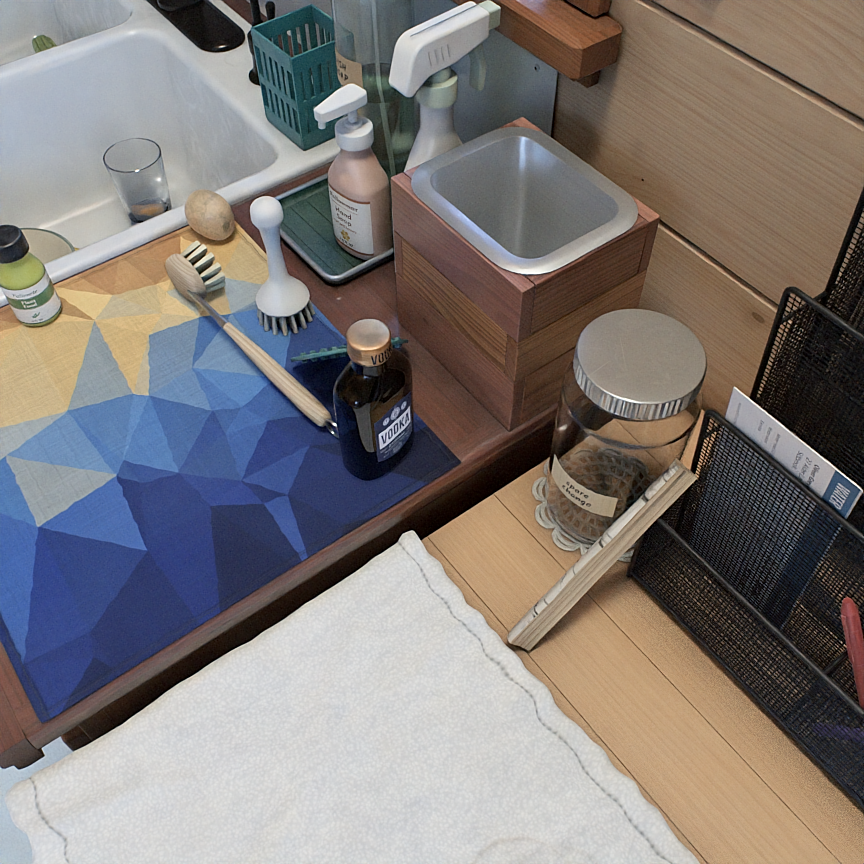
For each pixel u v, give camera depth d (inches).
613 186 27.37
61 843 23.31
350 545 27.70
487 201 30.31
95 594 26.18
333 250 34.96
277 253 30.33
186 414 30.21
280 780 24.36
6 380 31.13
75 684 24.54
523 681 25.82
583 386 24.21
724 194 27.08
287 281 31.35
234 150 42.92
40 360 31.68
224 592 26.20
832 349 20.63
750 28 23.55
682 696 25.93
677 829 23.76
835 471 20.02
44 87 43.49
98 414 30.21
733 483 23.79
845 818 23.90
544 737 24.90
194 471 28.80
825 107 22.94
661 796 24.26
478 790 24.13
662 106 27.39
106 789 24.19
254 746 24.91
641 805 23.67
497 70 32.89
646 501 24.55
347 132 30.71
